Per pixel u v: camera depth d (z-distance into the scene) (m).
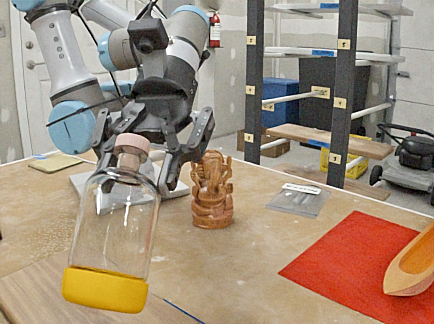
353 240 0.570
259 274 0.491
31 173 0.855
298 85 3.936
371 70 3.710
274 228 0.614
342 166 0.978
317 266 0.505
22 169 0.882
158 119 0.398
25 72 2.395
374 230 0.598
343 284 0.462
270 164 3.228
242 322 0.403
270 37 4.356
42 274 0.445
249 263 0.517
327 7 1.081
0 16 2.151
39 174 0.848
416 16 3.168
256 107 1.131
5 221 0.616
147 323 0.373
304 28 4.130
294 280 0.476
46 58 0.560
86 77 0.573
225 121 4.104
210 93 3.829
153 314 0.387
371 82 3.745
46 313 0.376
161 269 0.501
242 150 3.581
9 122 2.394
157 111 0.404
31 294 0.405
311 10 1.179
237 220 0.641
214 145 3.782
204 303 0.434
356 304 0.423
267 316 0.412
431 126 3.348
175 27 0.475
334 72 3.287
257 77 1.102
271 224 0.627
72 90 0.558
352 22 0.848
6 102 2.344
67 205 0.688
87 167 0.898
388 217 0.644
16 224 0.607
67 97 0.558
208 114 0.390
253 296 0.447
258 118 1.151
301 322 0.400
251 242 0.572
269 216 0.656
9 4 2.173
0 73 2.260
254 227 0.617
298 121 4.110
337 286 0.459
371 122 3.859
